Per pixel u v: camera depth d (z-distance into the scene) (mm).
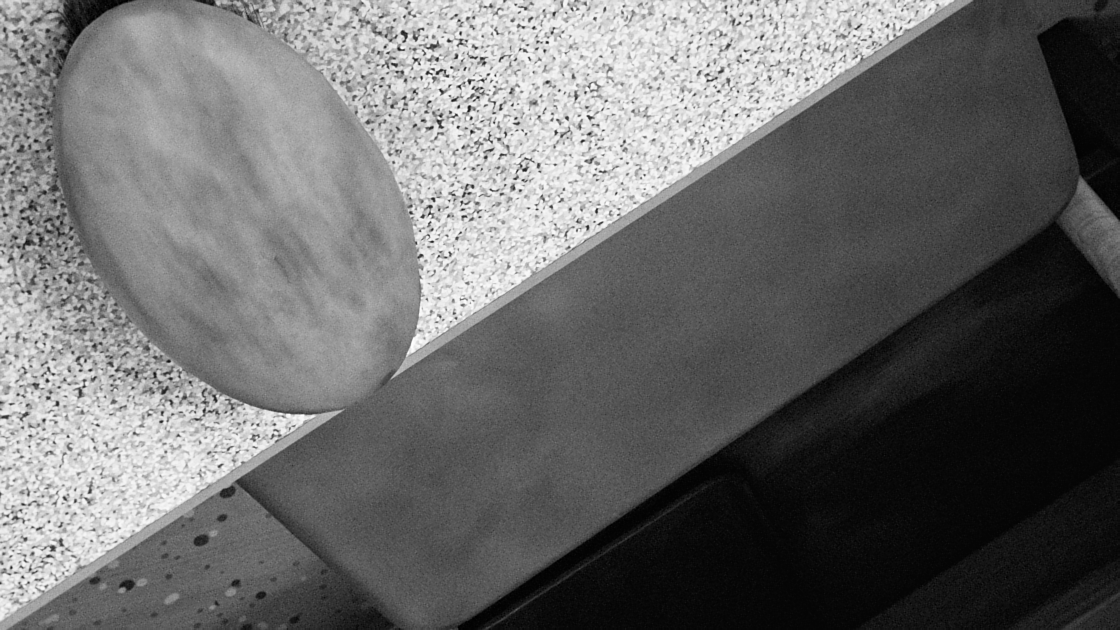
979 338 1603
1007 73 912
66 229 444
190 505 509
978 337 1601
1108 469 1401
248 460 507
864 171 915
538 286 882
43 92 421
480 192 482
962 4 505
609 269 892
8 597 503
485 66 460
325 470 901
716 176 883
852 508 1673
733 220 903
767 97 497
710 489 1588
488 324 885
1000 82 913
